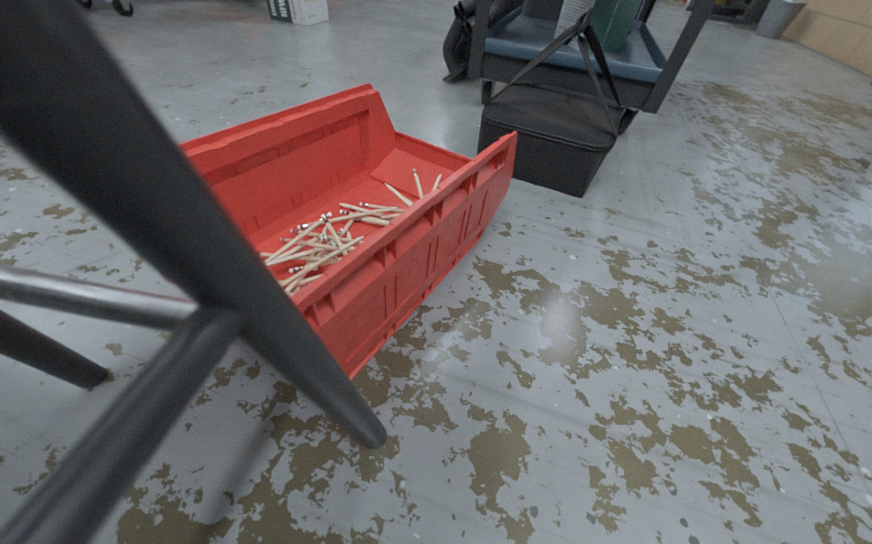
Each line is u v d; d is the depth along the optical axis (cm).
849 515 36.2
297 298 27.3
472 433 38.9
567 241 65.7
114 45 126.1
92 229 57.0
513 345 47.8
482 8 90.4
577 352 47.9
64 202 61.2
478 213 55.9
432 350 46.1
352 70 129.3
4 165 67.5
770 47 253.9
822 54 251.6
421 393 41.7
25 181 64.5
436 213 42.4
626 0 100.0
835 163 105.1
